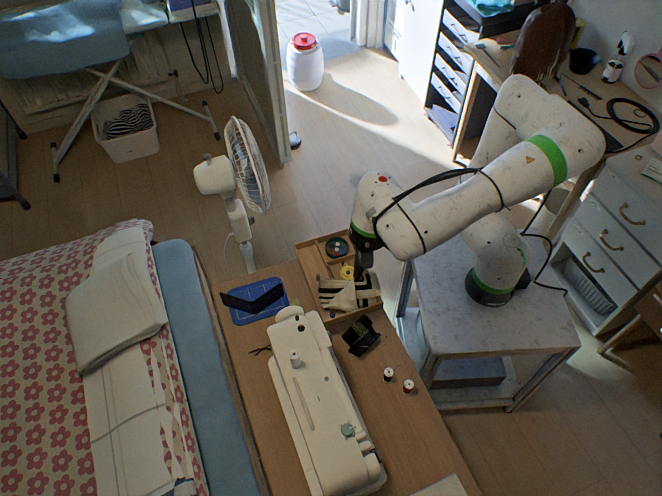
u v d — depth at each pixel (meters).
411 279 1.868
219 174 1.374
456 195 1.030
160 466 1.300
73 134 2.751
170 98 3.232
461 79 2.633
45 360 1.563
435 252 1.649
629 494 1.827
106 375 1.491
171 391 1.422
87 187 2.782
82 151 2.954
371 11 3.312
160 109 3.168
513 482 1.858
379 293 1.382
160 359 1.477
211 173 1.370
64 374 1.533
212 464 1.418
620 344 2.172
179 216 2.646
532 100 1.121
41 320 1.642
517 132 1.156
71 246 1.897
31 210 2.691
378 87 3.257
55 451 1.401
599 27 2.087
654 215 1.634
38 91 2.795
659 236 1.641
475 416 2.003
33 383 1.520
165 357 1.485
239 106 3.171
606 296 2.196
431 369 1.558
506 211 2.623
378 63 3.412
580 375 2.094
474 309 1.522
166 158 2.906
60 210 2.687
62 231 2.601
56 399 1.488
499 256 1.361
